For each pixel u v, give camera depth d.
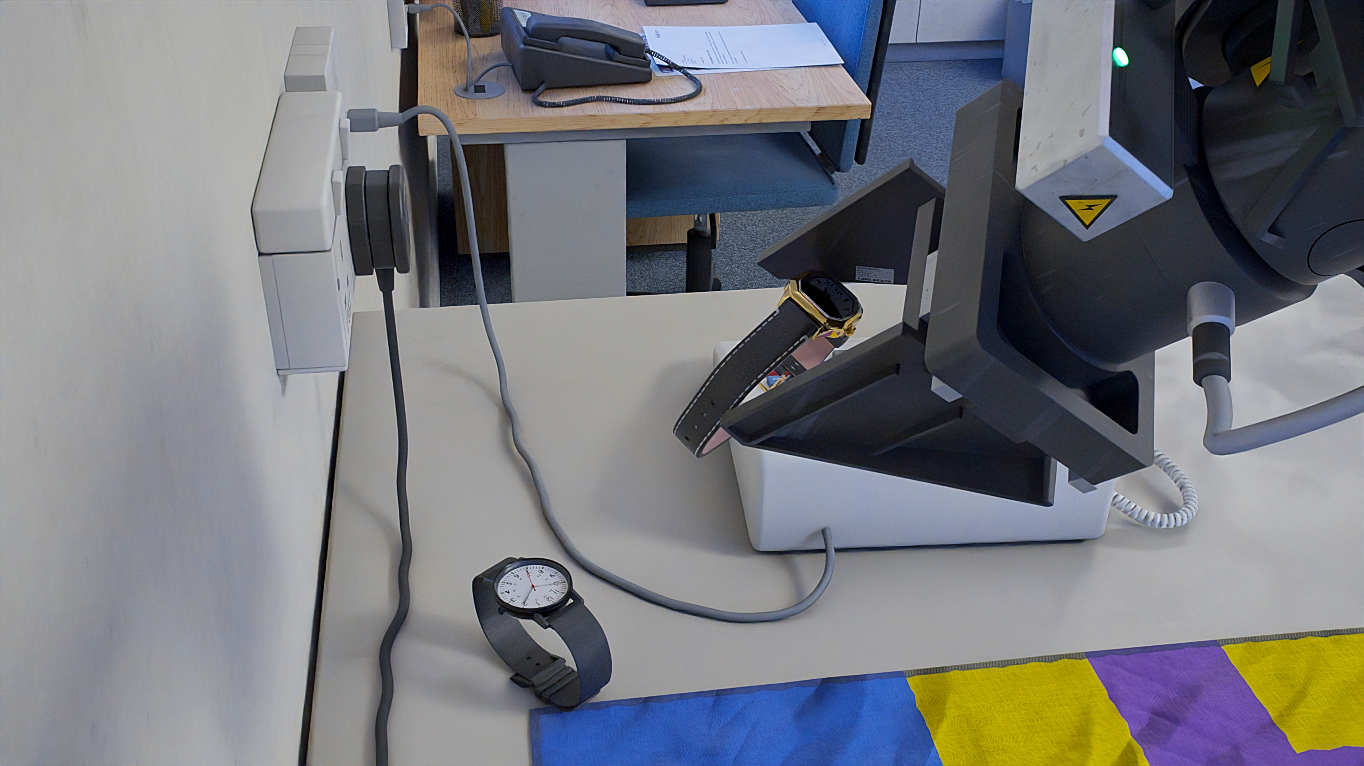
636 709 0.635
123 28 0.385
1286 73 0.291
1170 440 0.841
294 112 0.675
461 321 0.949
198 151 0.478
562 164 1.985
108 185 0.356
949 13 4.291
